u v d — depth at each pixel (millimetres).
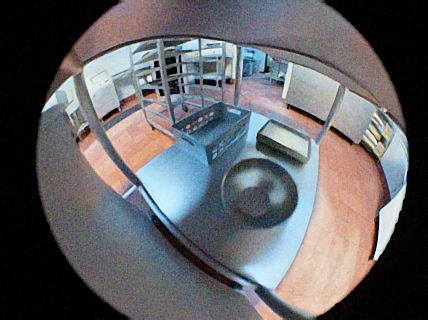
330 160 853
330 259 273
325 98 1022
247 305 122
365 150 1049
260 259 256
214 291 169
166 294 71
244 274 223
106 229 103
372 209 339
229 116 753
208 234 322
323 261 287
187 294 102
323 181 695
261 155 567
